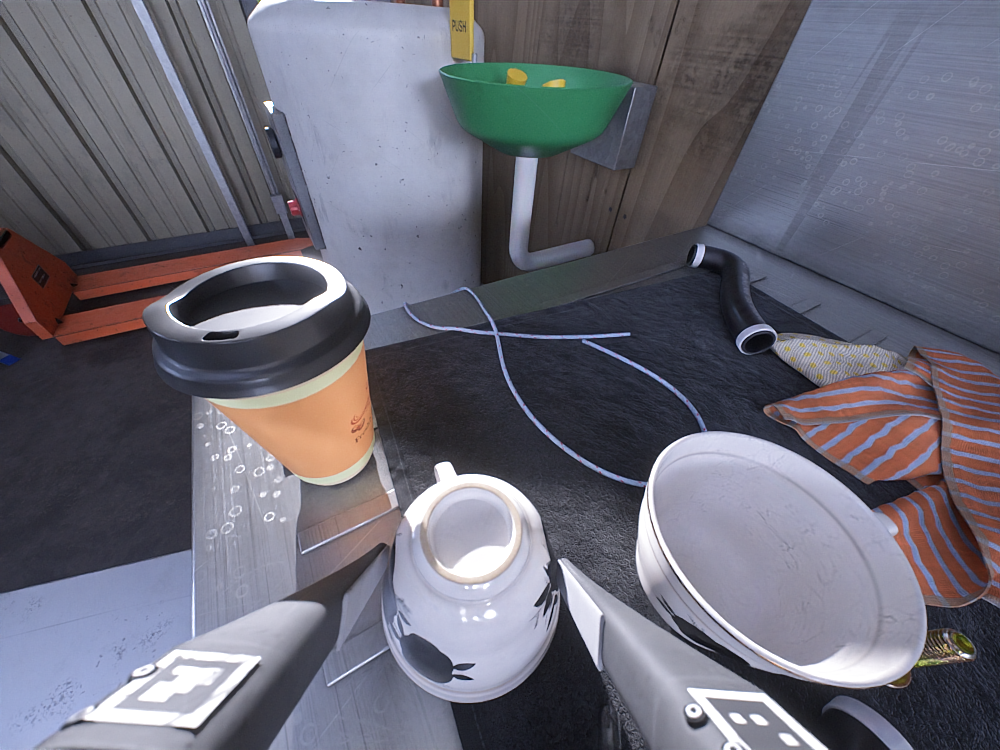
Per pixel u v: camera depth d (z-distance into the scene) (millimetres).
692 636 134
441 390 261
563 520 197
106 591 225
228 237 2300
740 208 461
